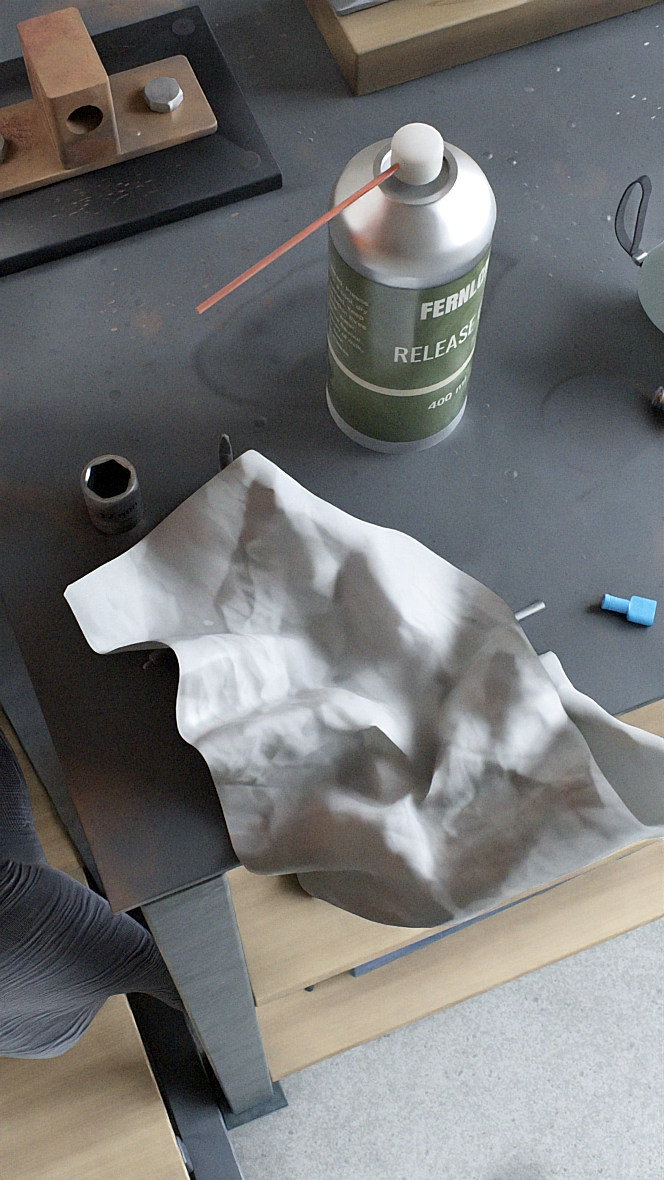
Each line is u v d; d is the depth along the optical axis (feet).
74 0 2.677
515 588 2.205
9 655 3.025
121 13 2.665
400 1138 4.556
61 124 2.351
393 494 2.269
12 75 2.553
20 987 2.790
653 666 2.156
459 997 4.280
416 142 1.832
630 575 2.216
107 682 2.140
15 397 2.335
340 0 2.522
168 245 2.457
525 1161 4.531
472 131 2.560
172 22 2.605
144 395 2.338
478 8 2.535
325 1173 4.513
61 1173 4.109
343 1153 4.537
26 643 2.164
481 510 2.259
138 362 2.363
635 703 2.132
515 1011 4.714
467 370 2.199
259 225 2.475
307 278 2.432
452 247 1.889
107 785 2.077
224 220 2.479
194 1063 4.547
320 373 2.357
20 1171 4.111
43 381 2.347
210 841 2.045
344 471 2.285
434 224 1.876
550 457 2.297
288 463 2.290
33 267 2.437
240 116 2.519
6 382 2.346
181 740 2.105
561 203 2.498
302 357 2.369
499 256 2.452
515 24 2.582
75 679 2.142
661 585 2.209
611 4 2.634
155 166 2.474
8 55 2.623
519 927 4.363
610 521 2.252
